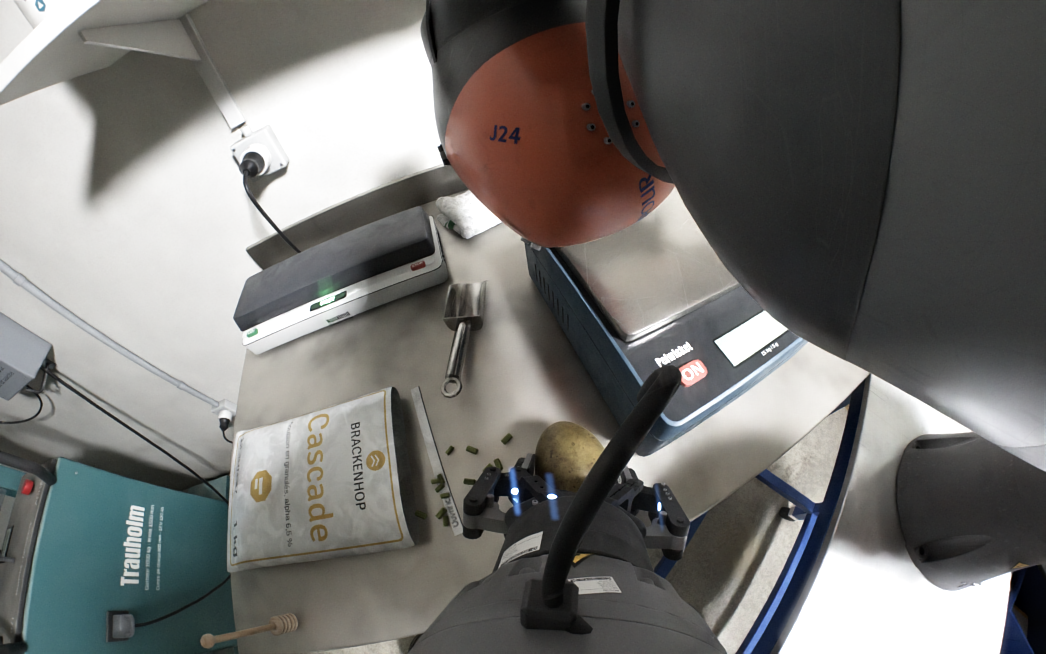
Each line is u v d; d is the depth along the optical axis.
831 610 0.210
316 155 0.443
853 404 0.383
